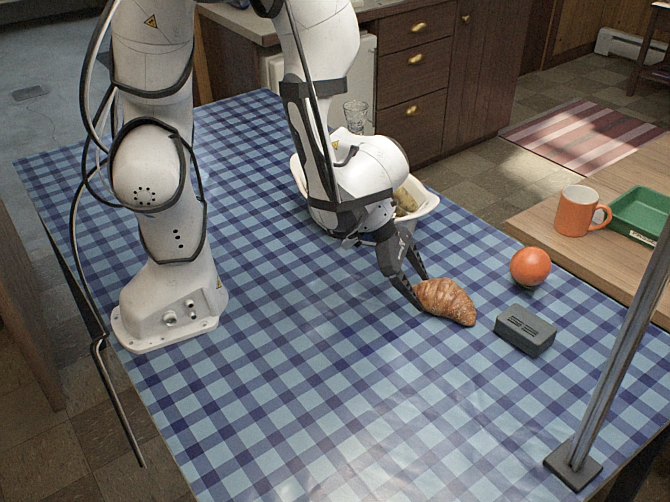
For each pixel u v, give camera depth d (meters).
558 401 0.919
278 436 0.880
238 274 1.183
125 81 0.793
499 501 0.791
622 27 4.016
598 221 1.339
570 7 3.819
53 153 1.614
